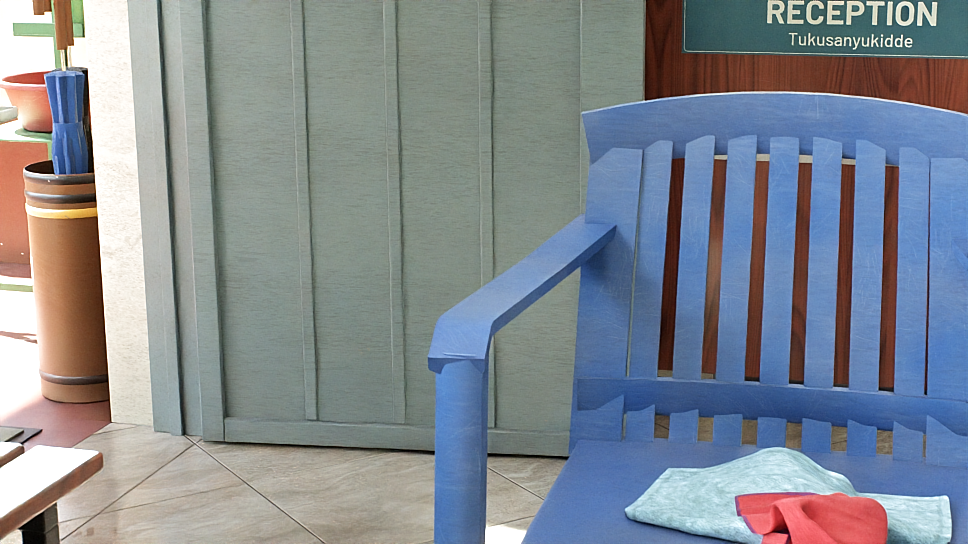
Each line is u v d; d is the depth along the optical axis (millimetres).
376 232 3073
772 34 3124
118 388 3328
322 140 3048
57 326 3431
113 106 3185
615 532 1674
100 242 3263
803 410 1891
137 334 3286
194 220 3107
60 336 3434
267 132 3061
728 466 1779
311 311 3125
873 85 3092
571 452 1946
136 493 2972
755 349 3275
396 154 3027
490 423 3121
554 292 3047
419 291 3087
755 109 1886
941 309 1839
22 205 4639
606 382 1928
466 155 3012
